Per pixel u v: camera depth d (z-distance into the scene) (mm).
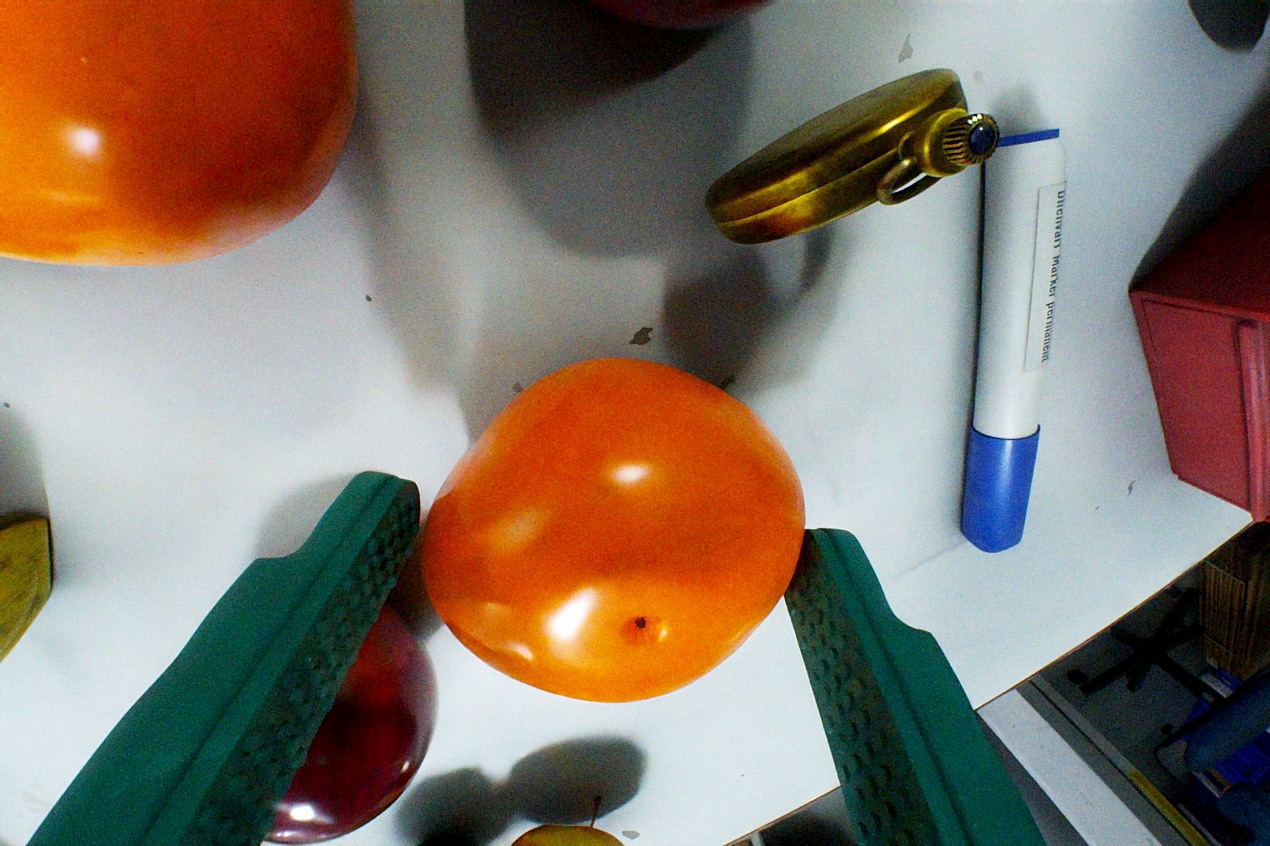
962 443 156
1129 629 1685
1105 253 135
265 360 112
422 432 125
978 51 107
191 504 123
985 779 58
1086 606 212
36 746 151
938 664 73
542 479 77
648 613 79
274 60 52
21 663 135
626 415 81
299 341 111
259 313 107
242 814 51
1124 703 1974
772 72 103
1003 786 57
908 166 64
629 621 80
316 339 112
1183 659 1917
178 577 132
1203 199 133
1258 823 1019
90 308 100
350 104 69
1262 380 119
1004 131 116
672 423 81
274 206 66
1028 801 987
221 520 126
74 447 112
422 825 200
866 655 74
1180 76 116
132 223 54
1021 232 113
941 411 149
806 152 74
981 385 139
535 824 213
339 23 61
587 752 194
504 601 78
